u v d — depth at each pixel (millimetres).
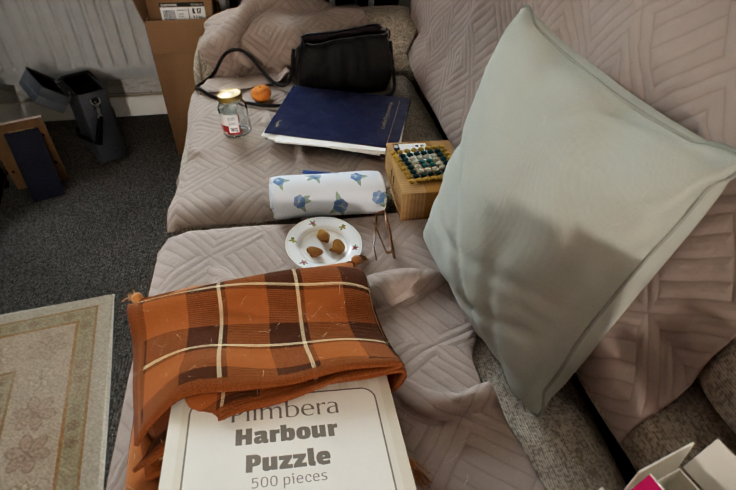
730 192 573
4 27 2006
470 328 880
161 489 512
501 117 715
